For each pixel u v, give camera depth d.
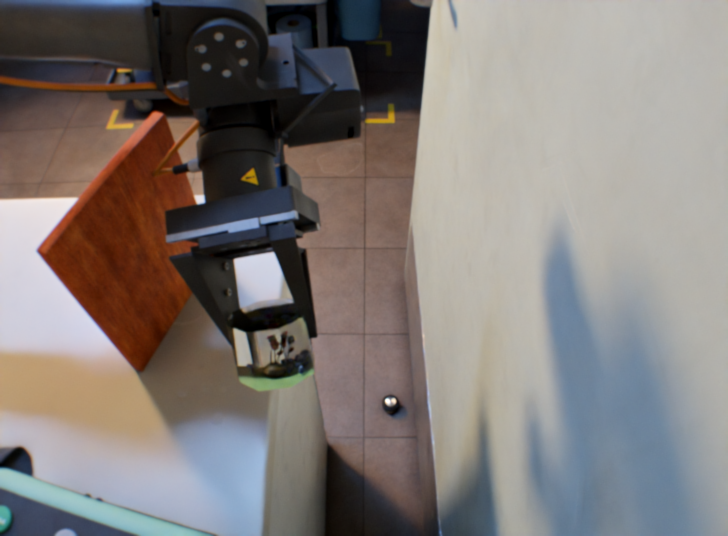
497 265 0.554
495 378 0.571
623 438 0.283
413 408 1.437
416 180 1.256
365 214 1.794
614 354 0.296
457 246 0.773
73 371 0.523
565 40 0.346
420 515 1.285
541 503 0.418
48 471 0.467
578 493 0.344
